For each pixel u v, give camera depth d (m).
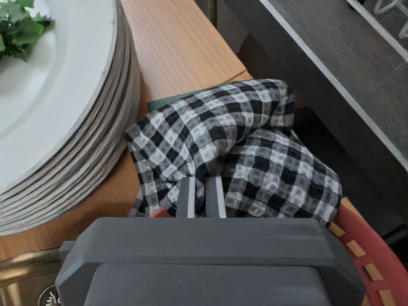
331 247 0.127
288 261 0.121
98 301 0.112
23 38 0.238
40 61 0.247
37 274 0.210
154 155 0.242
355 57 0.306
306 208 0.212
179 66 0.327
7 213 0.233
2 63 0.250
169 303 0.110
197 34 0.335
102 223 0.143
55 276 0.214
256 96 0.232
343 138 0.327
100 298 0.113
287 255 0.122
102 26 0.229
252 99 0.230
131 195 0.296
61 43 0.243
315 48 0.312
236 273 0.120
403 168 0.273
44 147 0.208
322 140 0.972
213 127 0.210
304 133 0.985
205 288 0.115
